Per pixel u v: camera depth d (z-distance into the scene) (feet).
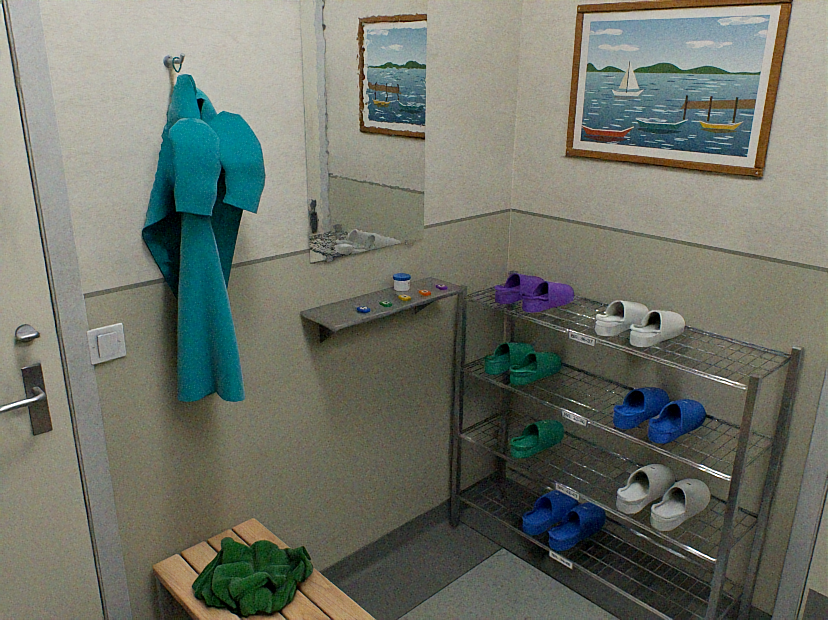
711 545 7.701
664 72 6.916
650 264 7.496
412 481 8.689
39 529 5.617
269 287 6.543
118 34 5.110
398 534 8.738
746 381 7.016
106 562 6.063
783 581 7.170
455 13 7.288
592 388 8.398
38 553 5.660
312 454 7.431
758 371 6.906
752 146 6.473
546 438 8.373
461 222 8.138
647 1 6.858
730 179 6.700
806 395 6.626
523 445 8.139
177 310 5.962
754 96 6.367
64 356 5.411
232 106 5.852
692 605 7.965
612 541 8.670
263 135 6.115
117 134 5.276
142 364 5.865
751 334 6.877
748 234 6.691
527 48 8.021
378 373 7.812
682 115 6.880
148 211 5.476
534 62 7.994
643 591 8.170
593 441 8.560
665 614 7.831
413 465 8.626
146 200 5.550
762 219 6.568
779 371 6.759
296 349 6.940
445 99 7.490
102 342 5.533
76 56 4.956
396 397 8.112
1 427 5.229
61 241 5.169
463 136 7.815
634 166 7.385
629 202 7.517
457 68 7.499
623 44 7.159
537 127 8.157
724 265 6.921
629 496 7.345
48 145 4.952
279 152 6.265
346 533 8.097
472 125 7.870
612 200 7.659
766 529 7.181
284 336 6.800
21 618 5.696
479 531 9.188
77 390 5.522
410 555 8.730
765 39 6.199
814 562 6.926
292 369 6.967
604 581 7.573
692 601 8.000
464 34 7.448
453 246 8.146
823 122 6.031
